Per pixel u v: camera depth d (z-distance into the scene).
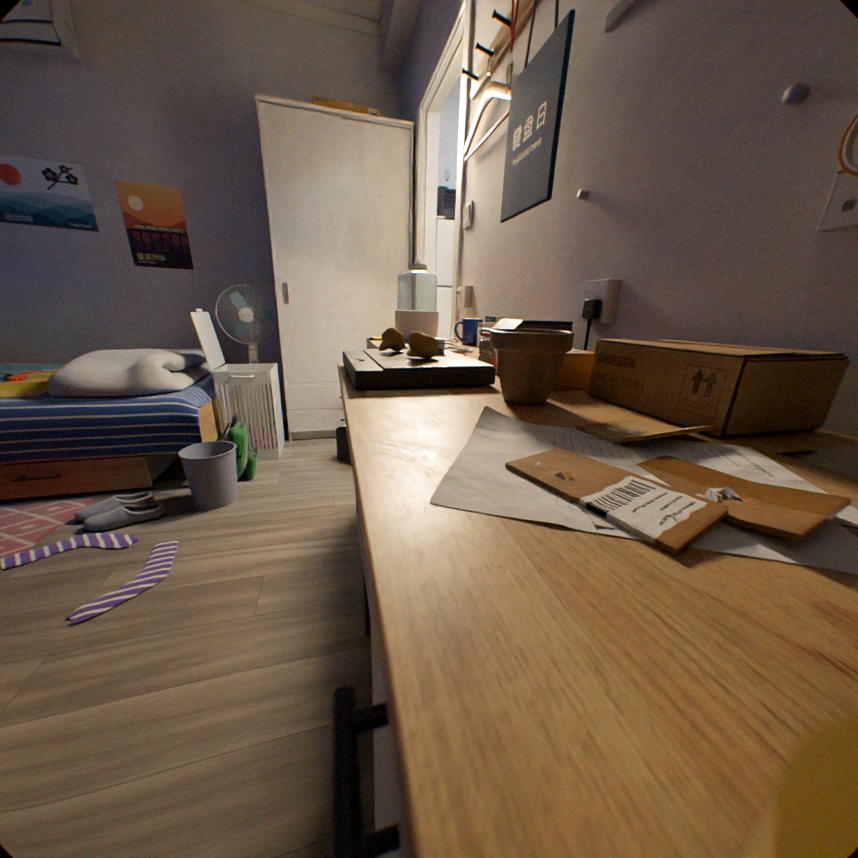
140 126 2.354
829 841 0.053
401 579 0.176
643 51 0.678
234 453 1.768
